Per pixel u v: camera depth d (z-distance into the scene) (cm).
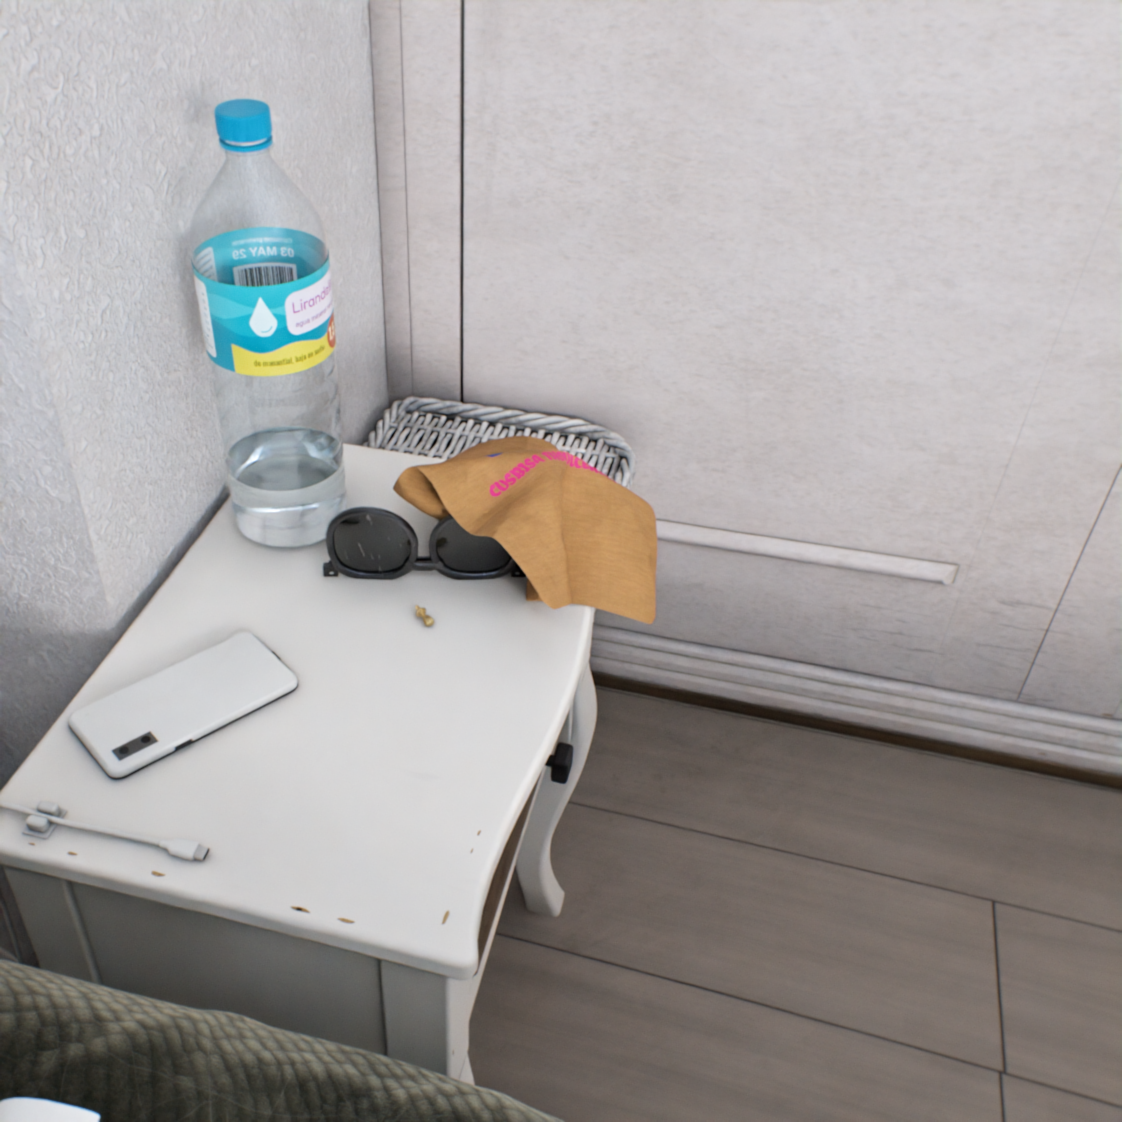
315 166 105.7
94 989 50.6
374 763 74.3
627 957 122.8
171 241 84.3
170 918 73.2
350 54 109.1
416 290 126.8
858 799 138.0
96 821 71.3
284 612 85.4
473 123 114.4
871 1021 117.5
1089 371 112.5
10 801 72.7
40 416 75.3
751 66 104.8
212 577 88.5
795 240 112.4
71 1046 45.4
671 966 122.0
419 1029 71.8
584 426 127.7
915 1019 117.7
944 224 108.1
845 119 105.2
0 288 70.0
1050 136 102.0
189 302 88.2
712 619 142.3
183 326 87.9
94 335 77.1
